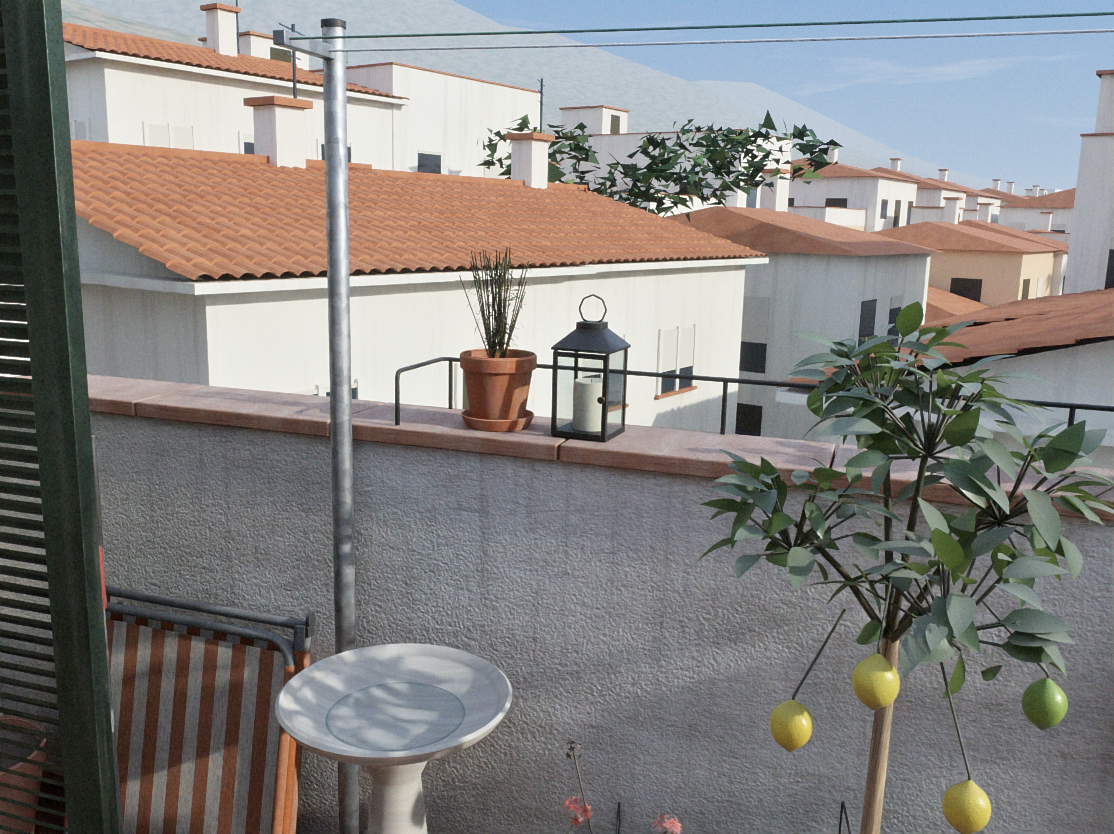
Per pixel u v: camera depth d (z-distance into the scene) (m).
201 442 2.116
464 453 1.912
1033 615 1.155
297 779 2.070
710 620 1.805
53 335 1.335
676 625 1.829
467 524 1.937
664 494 1.792
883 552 1.680
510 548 1.915
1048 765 1.652
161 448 2.154
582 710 1.925
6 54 1.278
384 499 1.989
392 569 2.012
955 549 1.187
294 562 2.090
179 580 2.203
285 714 1.641
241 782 2.060
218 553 2.153
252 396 2.221
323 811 2.183
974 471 1.172
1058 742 1.640
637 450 1.788
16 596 2.379
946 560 1.209
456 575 1.965
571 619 1.898
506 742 1.995
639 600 1.844
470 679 1.820
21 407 1.400
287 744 2.021
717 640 1.807
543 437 1.876
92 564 1.404
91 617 1.411
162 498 2.178
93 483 1.393
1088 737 1.623
